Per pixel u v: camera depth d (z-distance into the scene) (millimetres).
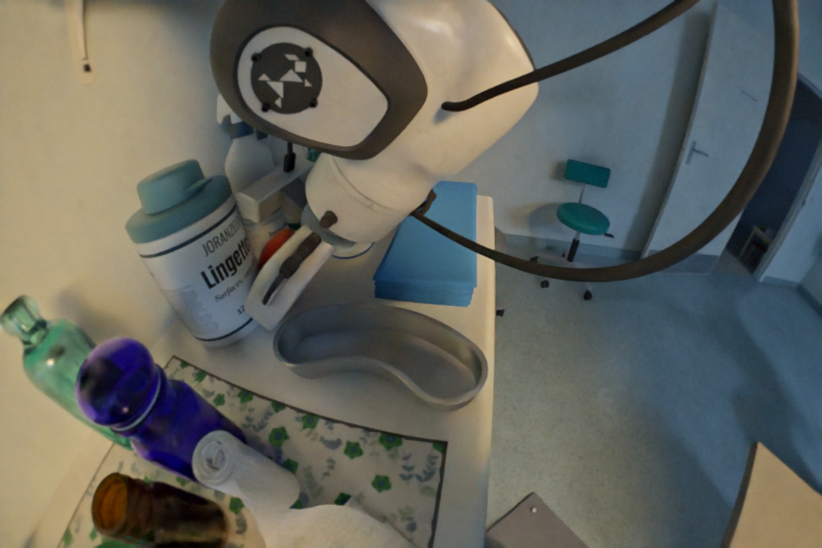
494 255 132
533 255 2011
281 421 183
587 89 1354
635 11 969
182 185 159
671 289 1758
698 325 1443
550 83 1374
